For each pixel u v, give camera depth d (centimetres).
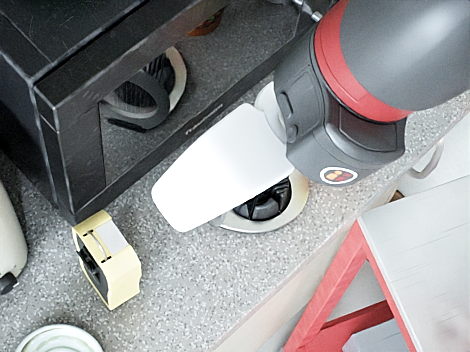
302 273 141.1
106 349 95.9
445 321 112.0
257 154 62.5
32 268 98.7
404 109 55.8
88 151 85.8
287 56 61.6
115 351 95.9
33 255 99.3
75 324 96.7
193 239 101.5
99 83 77.1
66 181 87.6
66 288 98.2
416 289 113.4
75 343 94.7
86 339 94.1
